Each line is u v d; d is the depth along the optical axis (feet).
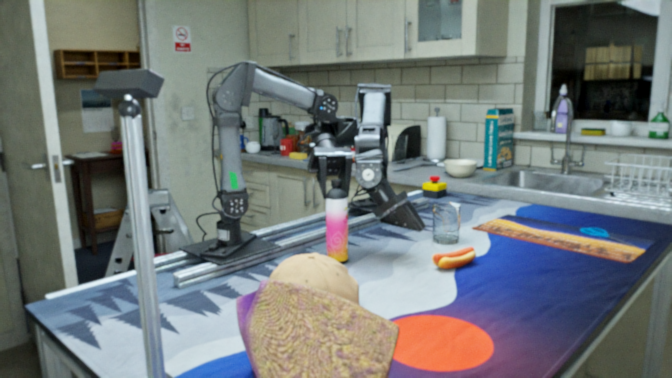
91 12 13.622
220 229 4.167
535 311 3.233
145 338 2.353
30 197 7.314
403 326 3.073
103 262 12.942
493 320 3.125
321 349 2.303
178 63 10.322
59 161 6.372
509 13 8.193
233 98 3.934
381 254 4.378
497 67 8.479
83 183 13.115
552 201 6.148
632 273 3.828
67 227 6.544
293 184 9.725
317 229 5.168
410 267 4.056
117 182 14.757
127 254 8.034
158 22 9.903
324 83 11.328
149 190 9.187
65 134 13.560
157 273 4.008
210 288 3.704
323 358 2.289
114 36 14.148
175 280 3.721
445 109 9.294
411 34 8.320
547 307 3.287
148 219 2.246
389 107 4.746
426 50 8.172
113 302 3.483
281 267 3.290
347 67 10.782
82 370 2.931
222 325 3.126
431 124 8.917
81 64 13.203
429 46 8.122
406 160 9.200
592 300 3.374
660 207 5.468
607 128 7.896
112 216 13.881
